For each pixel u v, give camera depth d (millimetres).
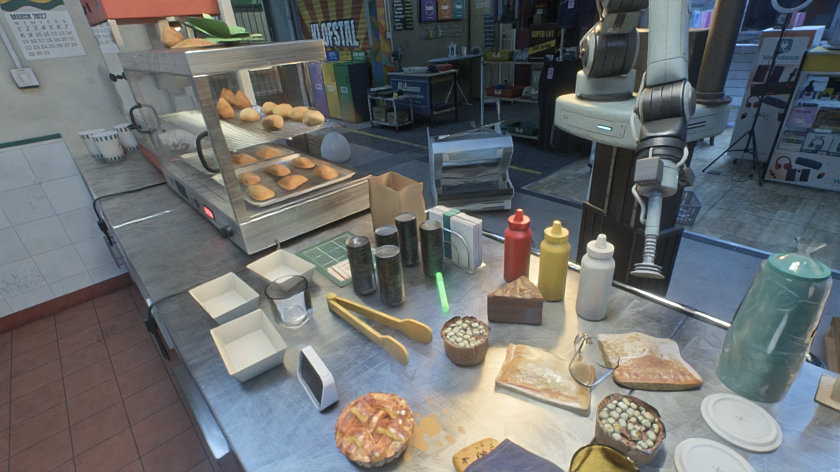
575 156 4550
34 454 1660
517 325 792
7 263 2321
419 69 6051
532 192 3721
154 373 2020
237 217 1045
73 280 2555
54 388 1978
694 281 2373
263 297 938
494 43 7244
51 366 2117
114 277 2699
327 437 604
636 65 1016
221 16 1738
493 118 6550
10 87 2123
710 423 573
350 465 563
